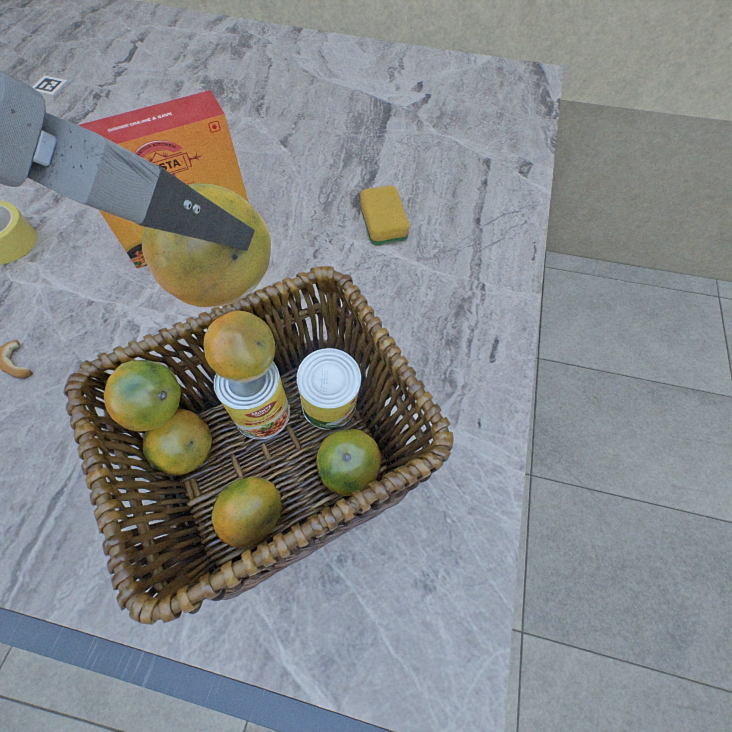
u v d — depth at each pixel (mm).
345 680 508
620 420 1412
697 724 1064
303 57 1084
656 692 1091
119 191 156
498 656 519
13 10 1162
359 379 548
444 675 511
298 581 554
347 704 498
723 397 1452
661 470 1339
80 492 603
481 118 980
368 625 532
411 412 531
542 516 1275
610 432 1393
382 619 535
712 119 1231
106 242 808
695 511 1286
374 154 924
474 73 1057
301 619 535
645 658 1122
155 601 401
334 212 847
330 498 576
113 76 1040
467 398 670
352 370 552
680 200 1444
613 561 1222
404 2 1161
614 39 1128
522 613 1165
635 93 1217
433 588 551
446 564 564
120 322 729
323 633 528
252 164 908
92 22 1143
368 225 799
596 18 1102
